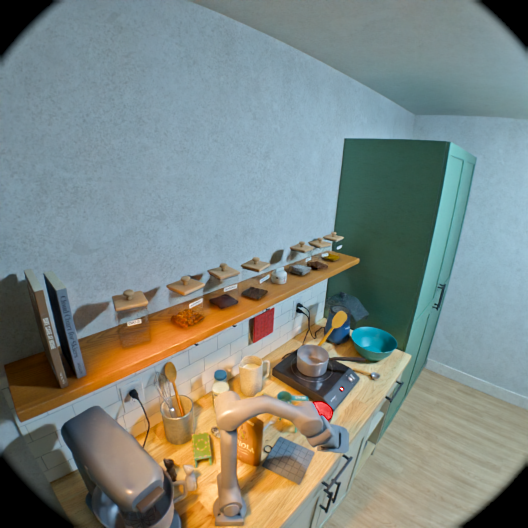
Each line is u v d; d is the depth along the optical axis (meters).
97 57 0.676
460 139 2.278
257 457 0.963
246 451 0.975
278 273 1.278
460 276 2.506
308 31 1.009
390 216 1.579
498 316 2.340
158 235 0.950
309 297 1.802
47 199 0.685
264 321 1.454
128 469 0.603
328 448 0.854
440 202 1.395
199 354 1.213
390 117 2.083
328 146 1.561
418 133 2.496
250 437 0.951
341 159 1.696
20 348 0.707
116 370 0.715
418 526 1.423
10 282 0.661
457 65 1.160
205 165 1.017
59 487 0.807
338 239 1.576
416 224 1.493
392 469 1.825
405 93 1.779
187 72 0.873
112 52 0.699
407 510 1.537
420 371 2.625
